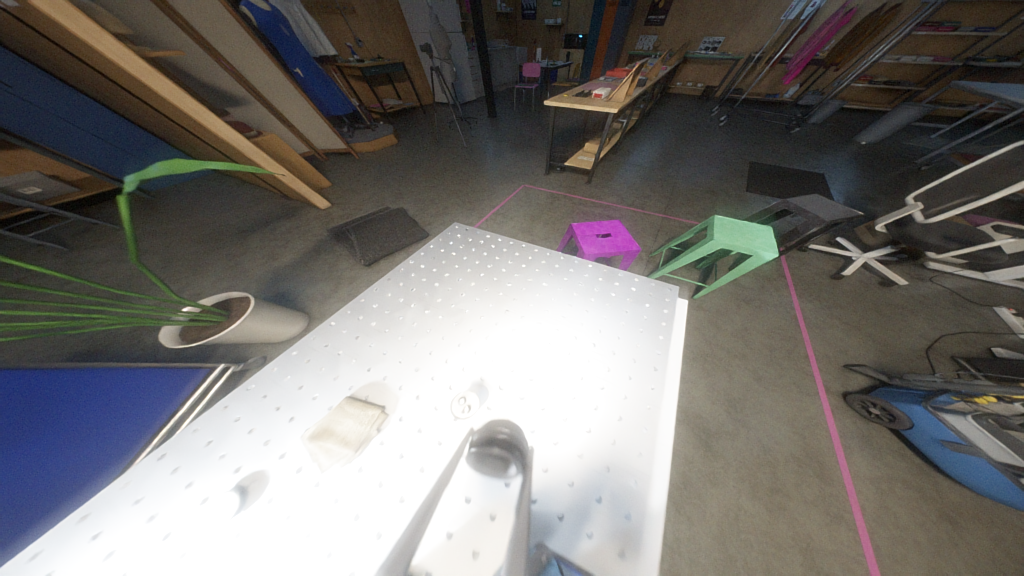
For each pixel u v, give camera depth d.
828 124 3.840
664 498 0.345
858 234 1.837
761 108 4.541
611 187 2.363
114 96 1.552
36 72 1.640
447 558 0.304
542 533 0.319
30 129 1.713
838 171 2.630
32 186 1.793
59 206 2.098
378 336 0.518
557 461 0.372
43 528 0.626
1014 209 2.102
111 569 0.298
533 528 0.323
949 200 1.094
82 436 0.680
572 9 4.950
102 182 2.057
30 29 1.095
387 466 0.367
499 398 0.434
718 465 0.884
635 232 1.860
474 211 2.059
